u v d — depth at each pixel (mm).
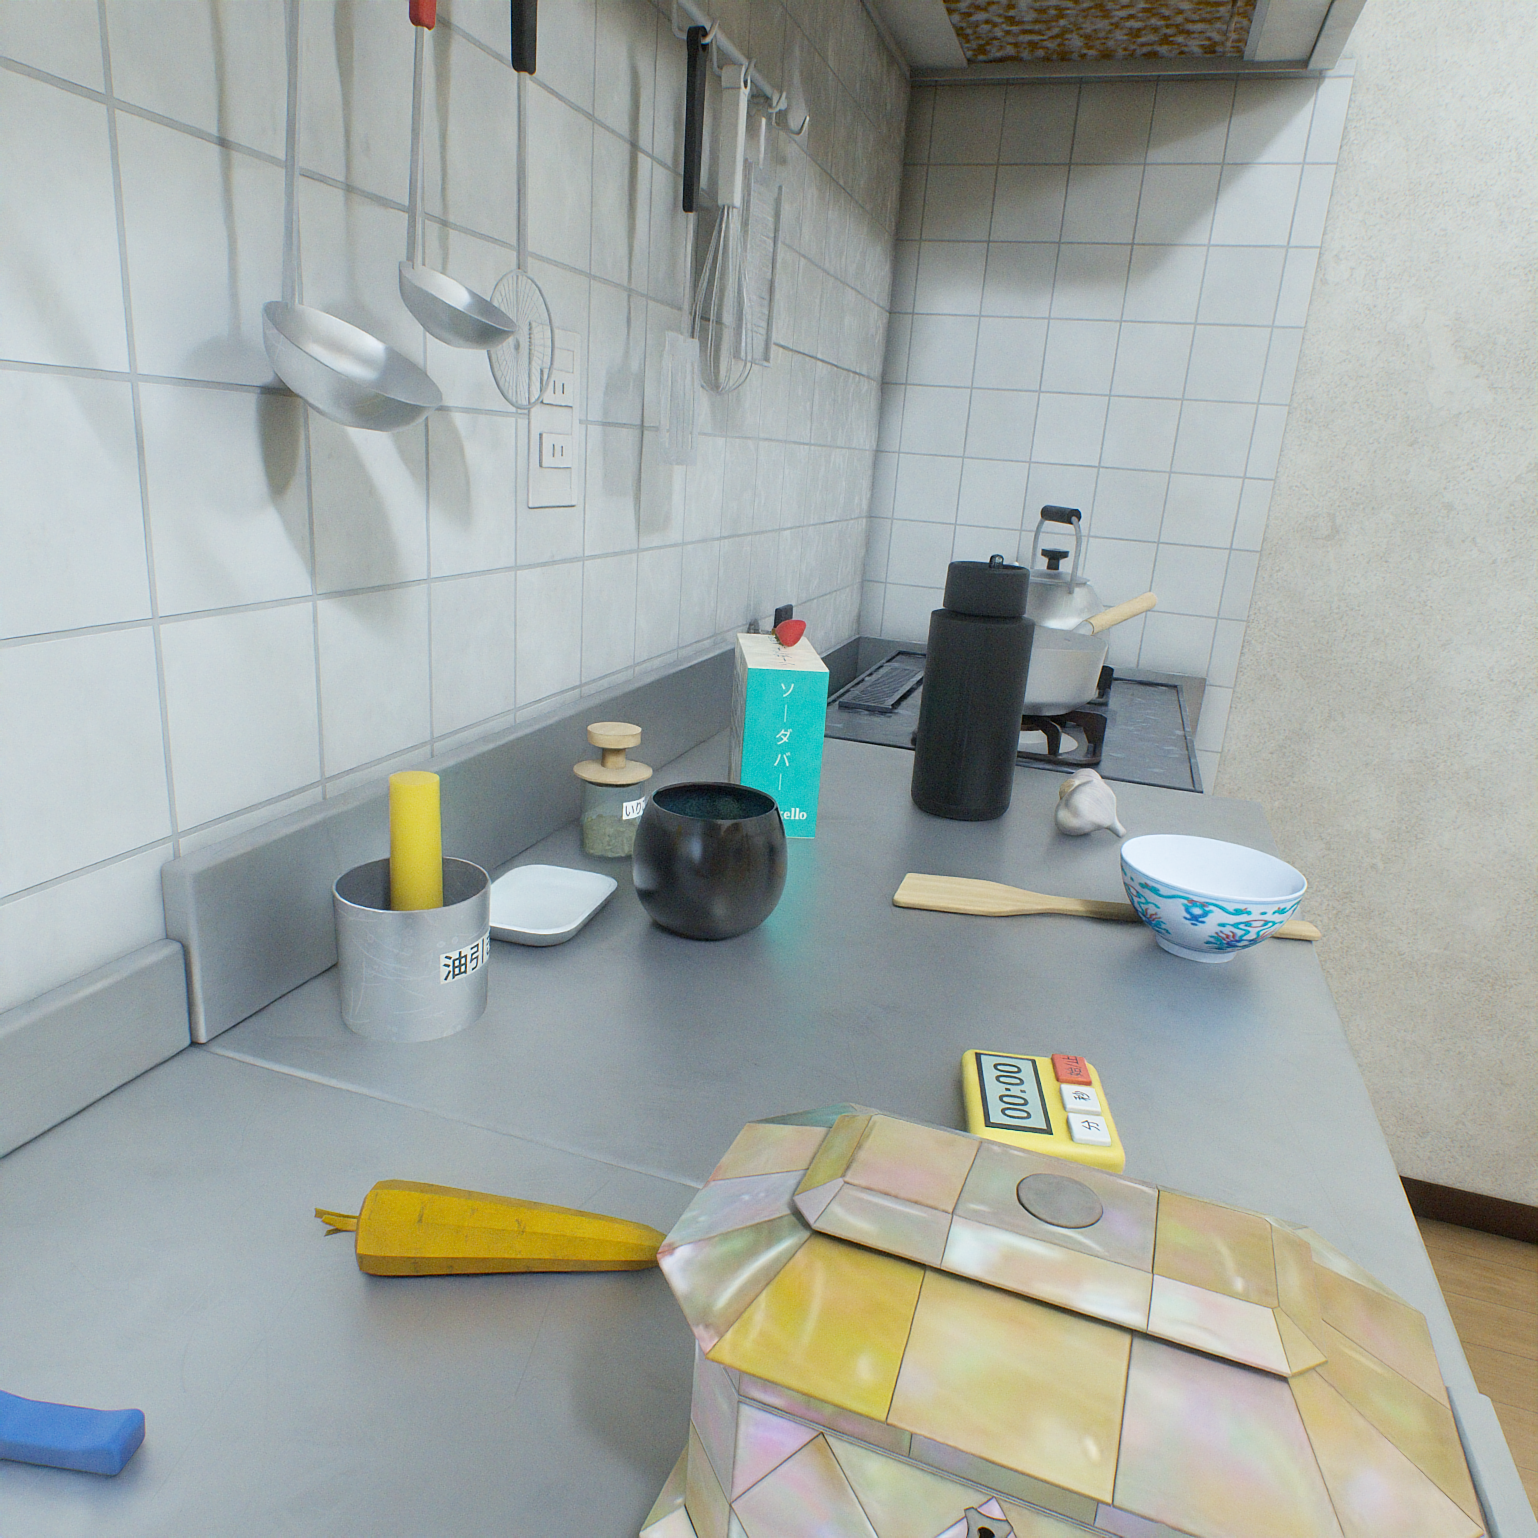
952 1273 264
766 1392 265
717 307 1092
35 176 426
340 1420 357
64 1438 332
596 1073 562
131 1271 411
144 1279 408
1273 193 1569
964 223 1704
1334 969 1817
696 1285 274
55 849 480
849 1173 283
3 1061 458
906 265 1745
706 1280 274
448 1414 362
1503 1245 1811
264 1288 408
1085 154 1630
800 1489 269
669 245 967
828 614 1699
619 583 977
